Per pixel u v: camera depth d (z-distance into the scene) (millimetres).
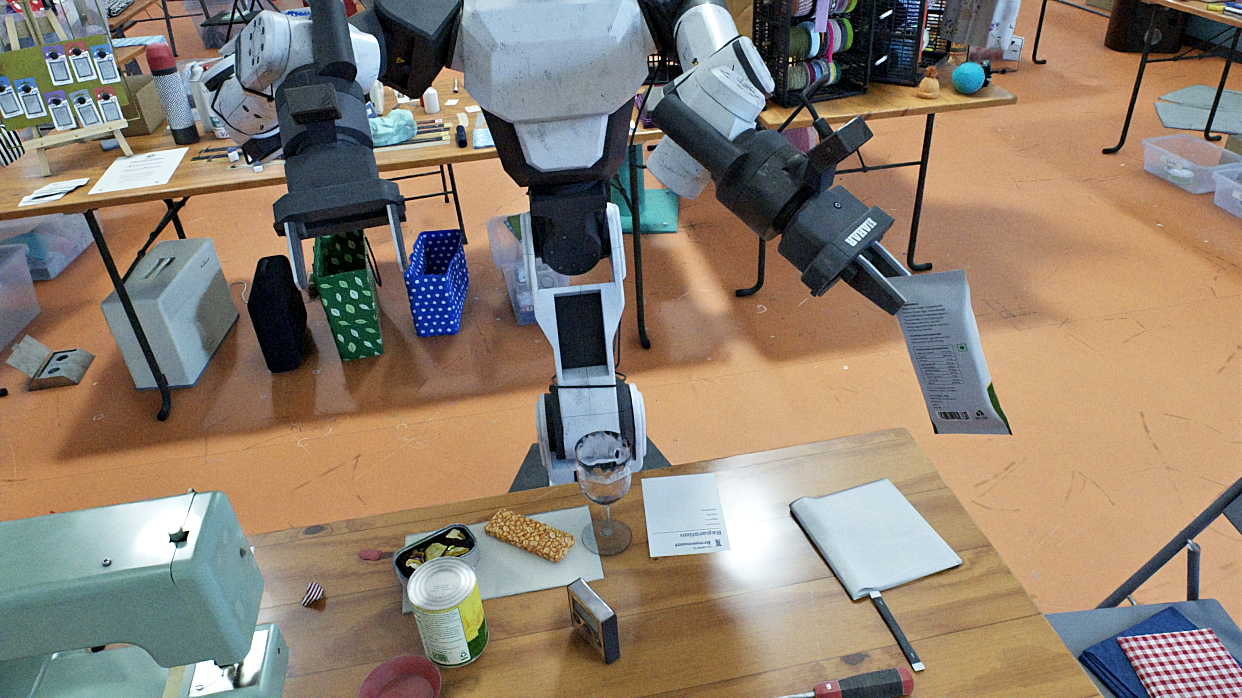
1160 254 3193
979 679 896
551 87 1218
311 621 1009
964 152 4159
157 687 834
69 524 757
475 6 1180
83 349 3025
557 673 932
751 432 2438
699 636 964
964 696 880
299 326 2865
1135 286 3004
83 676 848
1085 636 1279
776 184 777
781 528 1098
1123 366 2605
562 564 1064
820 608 987
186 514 762
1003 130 4393
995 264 3192
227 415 2640
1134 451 2277
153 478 2402
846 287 3105
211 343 2927
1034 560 1981
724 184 803
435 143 2421
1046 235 3371
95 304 3311
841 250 755
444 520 1143
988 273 3137
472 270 3374
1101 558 1973
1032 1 6902
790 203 785
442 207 3920
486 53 1180
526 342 2906
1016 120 4512
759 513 1123
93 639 730
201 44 7197
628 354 2810
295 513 2252
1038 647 924
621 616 994
